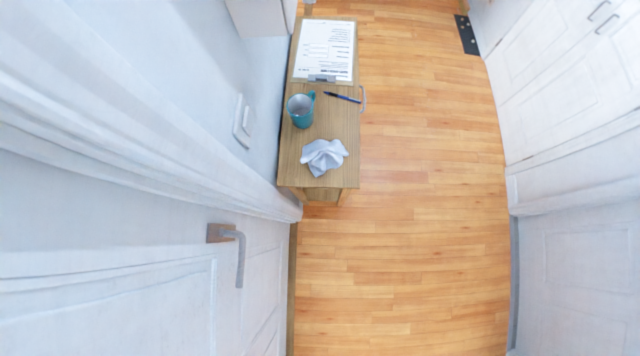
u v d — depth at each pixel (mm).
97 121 139
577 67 910
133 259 249
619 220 728
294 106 772
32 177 126
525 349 1188
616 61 667
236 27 392
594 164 852
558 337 959
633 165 636
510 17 1363
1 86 65
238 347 582
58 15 85
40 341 111
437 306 1388
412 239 1487
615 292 684
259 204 590
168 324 308
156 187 258
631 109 629
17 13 60
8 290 95
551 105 1131
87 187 186
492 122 1670
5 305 91
